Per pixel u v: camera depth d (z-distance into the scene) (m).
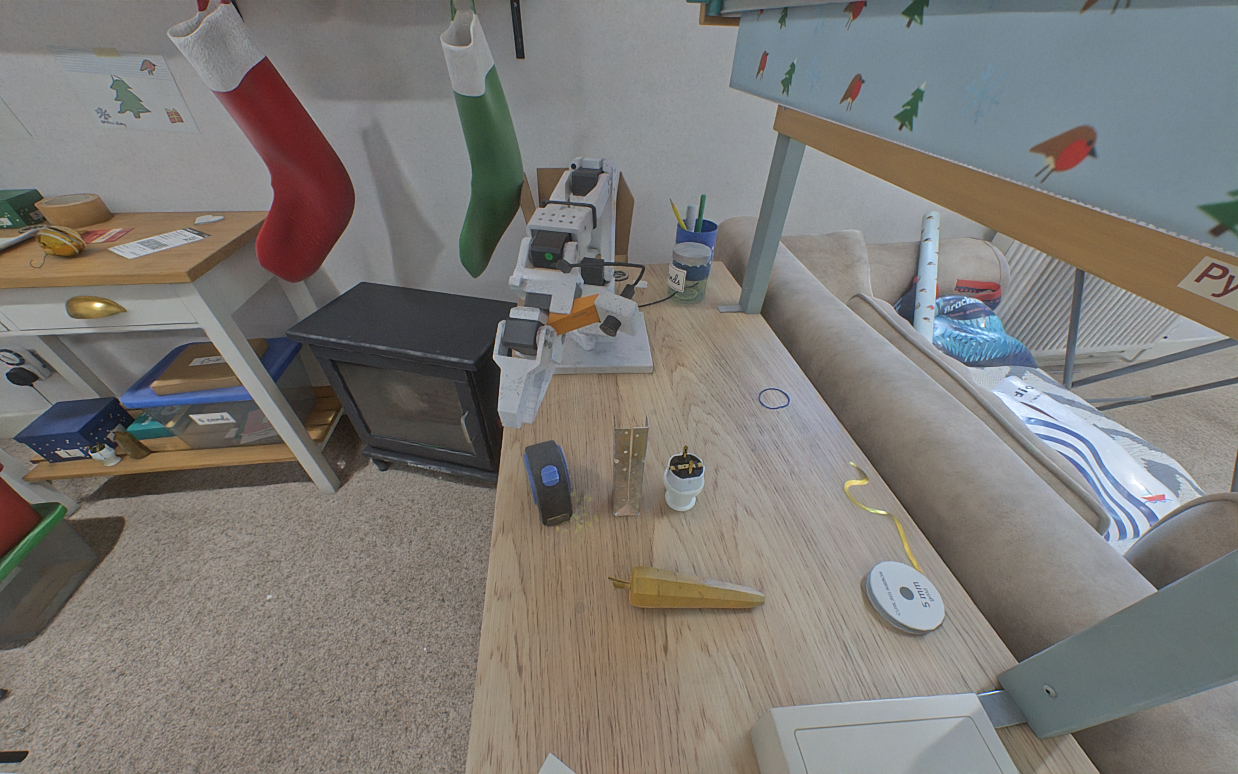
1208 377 1.916
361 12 0.906
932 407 0.508
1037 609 0.359
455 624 1.038
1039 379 1.094
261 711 0.897
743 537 0.423
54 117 0.948
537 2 0.933
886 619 0.366
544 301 0.372
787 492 0.466
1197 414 1.718
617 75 1.038
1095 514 0.481
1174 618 0.231
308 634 1.012
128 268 0.829
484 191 0.988
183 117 0.977
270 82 0.804
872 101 0.269
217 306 0.914
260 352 1.205
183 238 0.946
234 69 0.749
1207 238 0.133
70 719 0.878
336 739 0.866
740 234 0.957
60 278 0.802
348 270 1.254
